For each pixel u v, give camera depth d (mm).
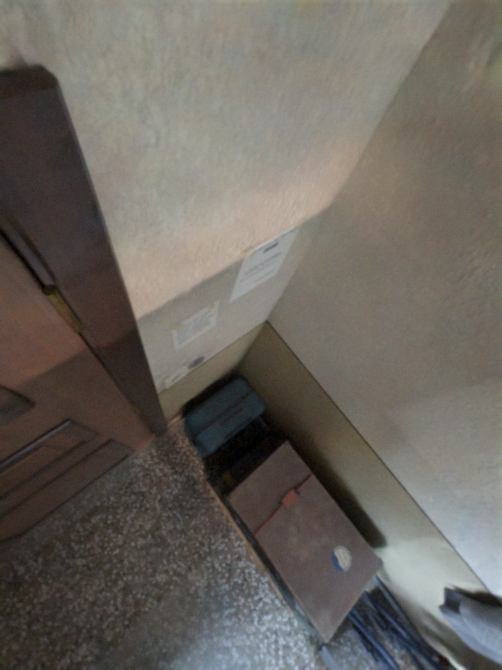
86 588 1853
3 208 273
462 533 1094
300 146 489
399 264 715
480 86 478
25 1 204
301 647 1926
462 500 999
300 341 1225
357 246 776
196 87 307
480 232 567
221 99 335
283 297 1151
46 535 1897
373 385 1021
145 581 1899
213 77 311
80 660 1770
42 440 774
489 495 900
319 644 1944
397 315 795
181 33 266
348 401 1191
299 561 1499
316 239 869
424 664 1848
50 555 1873
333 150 563
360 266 801
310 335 1148
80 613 1820
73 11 219
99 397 813
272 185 524
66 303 415
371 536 1755
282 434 2021
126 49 251
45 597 1819
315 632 1588
